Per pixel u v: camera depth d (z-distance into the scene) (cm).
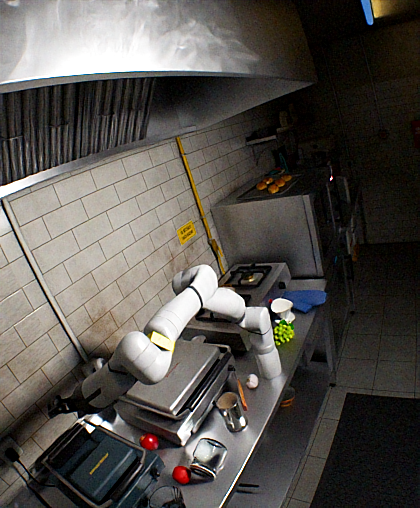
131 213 147.6
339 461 151.0
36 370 103.5
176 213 174.8
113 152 124.8
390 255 339.4
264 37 77.1
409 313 242.3
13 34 23.4
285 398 186.3
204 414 109.6
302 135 364.6
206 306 90.2
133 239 148.1
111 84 105.9
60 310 114.5
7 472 86.6
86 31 30.6
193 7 48.9
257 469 145.9
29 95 80.0
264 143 281.4
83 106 100.2
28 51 25.0
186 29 46.9
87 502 70.0
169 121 170.3
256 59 70.5
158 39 41.0
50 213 112.8
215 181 209.1
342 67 300.3
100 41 32.4
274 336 138.5
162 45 41.7
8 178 89.1
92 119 109.5
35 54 25.7
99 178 132.5
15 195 100.8
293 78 95.6
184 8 46.6
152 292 156.8
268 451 154.6
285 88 138.7
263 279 171.4
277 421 172.1
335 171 332.3
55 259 114.0
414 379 181.6
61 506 85.4
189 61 47.2
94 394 56.7
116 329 136.7
